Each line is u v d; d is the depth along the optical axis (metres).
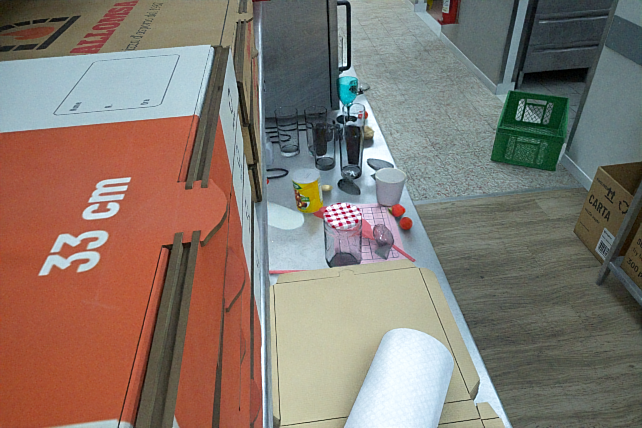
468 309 2.118
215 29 0.430
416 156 3.172
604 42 2.515
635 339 1.954
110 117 0.200
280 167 1.469
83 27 0.455
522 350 1.936
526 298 2.153
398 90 4.033
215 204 0.147
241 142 0.308
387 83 4.162
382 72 4.367
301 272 1.024
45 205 0.150
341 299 0.958
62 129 0.193
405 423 0.626
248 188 0.323
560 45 3.683
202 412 0.115
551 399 1.763
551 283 2.219
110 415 0.092
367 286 0.983
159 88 0.222
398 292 0.966
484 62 4.019
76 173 0.165
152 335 0.110
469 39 4.283
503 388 1.807
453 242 2.476
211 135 0.183
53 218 0.145
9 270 0.127
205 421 0.118
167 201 0.149
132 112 0.203
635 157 2.379
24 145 0.183
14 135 0.190
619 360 1.880
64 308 0.115
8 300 0.118
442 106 3.751
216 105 0.205
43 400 0.096
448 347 0.856
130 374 0.100
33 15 0.500
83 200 0.152
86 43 0.415
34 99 0.219
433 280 0.988
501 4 3.612
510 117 3.450
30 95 0.223
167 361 0.104
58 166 0.169
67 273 0.125
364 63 4.568
